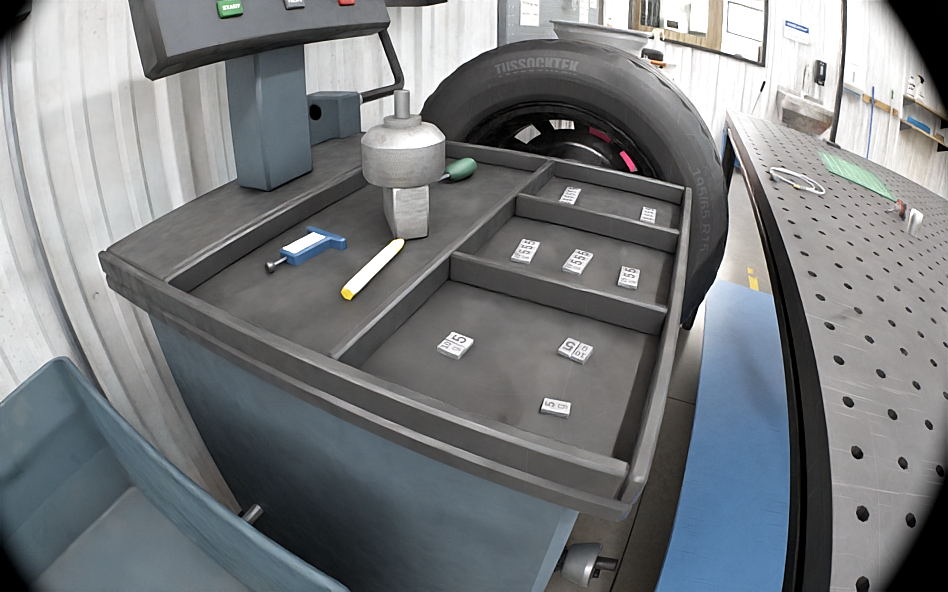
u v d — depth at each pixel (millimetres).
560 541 357
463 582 469
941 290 375
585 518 1093
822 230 496
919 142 2575
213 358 463
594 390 333
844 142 3133
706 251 722
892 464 186
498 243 522
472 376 347
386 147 464
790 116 3086
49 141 439
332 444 424
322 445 435
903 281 390
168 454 787
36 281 476
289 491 555
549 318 407
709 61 3506
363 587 658
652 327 382
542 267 480
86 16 410
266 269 464
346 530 534
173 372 559
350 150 732
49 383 444
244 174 585
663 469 1207
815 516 194
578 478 254
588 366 355
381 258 467
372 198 630
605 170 672
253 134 542
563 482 261
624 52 726
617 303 387
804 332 325
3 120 350
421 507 410
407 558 497
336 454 431
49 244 473
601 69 661
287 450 484
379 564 553
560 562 522
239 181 596
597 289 394
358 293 436
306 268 474
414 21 1156
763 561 695
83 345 565
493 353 368
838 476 192
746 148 839
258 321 397
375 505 452
